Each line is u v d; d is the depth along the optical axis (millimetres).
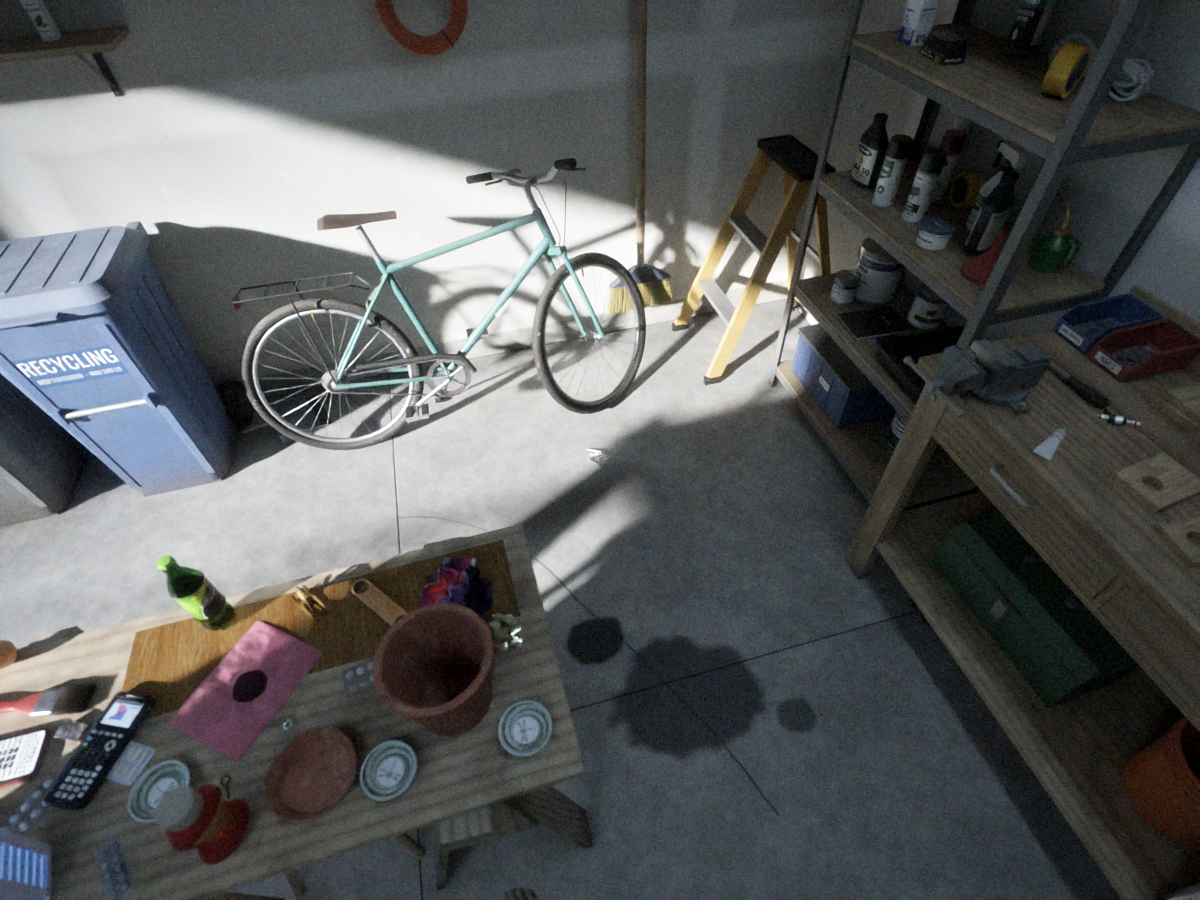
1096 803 1476
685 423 2702
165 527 2403
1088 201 1667
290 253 2472
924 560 1944
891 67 1714
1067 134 1279
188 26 1910
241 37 1961
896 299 2360
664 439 2640
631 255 2888
